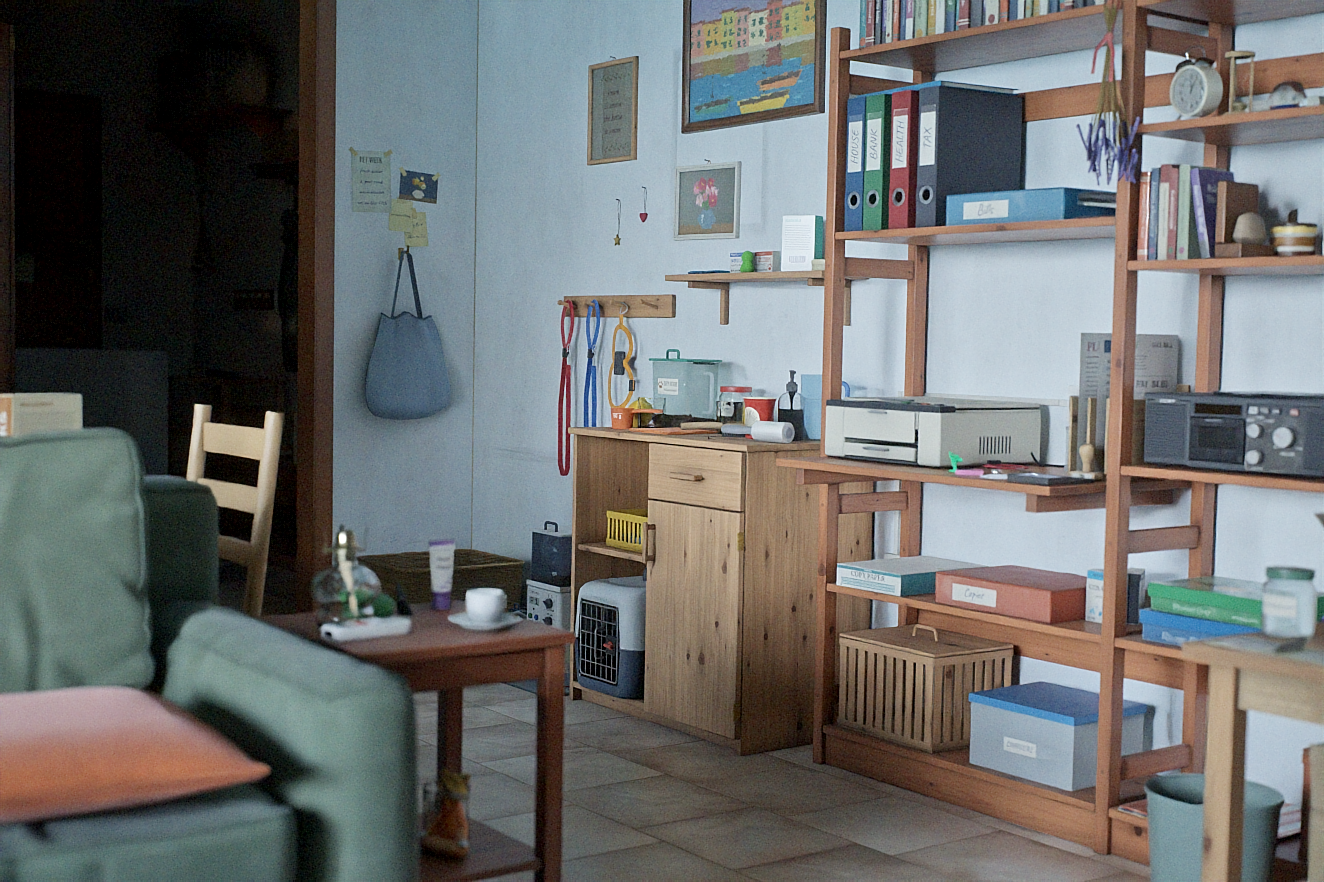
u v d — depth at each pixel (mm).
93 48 8742
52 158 8638
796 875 3326
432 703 4805
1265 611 2699
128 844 2031
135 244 8930
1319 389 3448
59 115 8646
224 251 8779
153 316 9010
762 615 4277
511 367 5957
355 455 5904
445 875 2696
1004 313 4121
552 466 5757
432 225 6029
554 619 5230
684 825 3651
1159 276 3756
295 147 7585
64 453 2528
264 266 8377
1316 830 2644
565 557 5703
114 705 2208
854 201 4120
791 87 4716
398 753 2255
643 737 4446
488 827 2963
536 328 5821
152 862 2040
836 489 4163
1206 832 2632
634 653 4580
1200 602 3339
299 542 5909
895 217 3967
